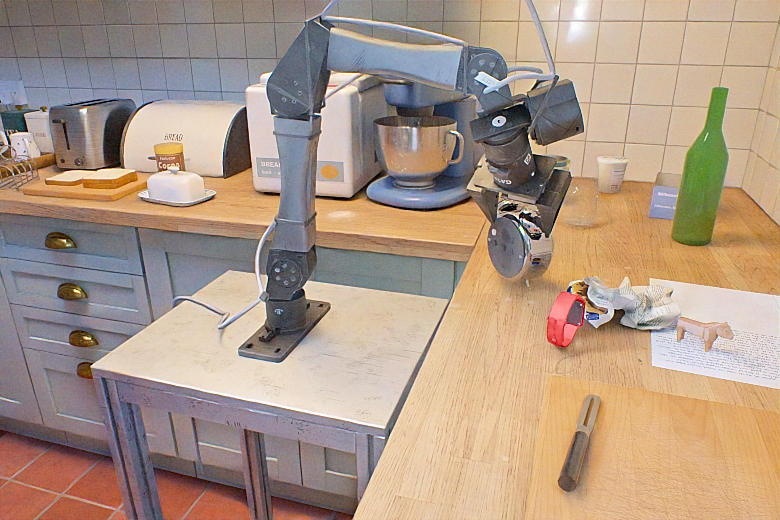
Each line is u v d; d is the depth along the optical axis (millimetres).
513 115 754
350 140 1371
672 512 489
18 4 1959
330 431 743
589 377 717
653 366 739
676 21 1433
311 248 902
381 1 1617
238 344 896
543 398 643
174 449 1697
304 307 914
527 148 778
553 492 512
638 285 967
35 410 1824
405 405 667
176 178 1400
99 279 1532
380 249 1211
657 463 544
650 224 1258
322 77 803
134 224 1375
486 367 739
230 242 1366
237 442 1620
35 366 1743
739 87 1444
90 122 1663
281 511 1685
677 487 516
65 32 1946
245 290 1077
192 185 1409
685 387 695
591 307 829
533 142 1640
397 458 585
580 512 491
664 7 1428
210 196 1441
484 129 760
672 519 482
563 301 760
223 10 1758
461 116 1459
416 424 635
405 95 1297
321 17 788
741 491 510
